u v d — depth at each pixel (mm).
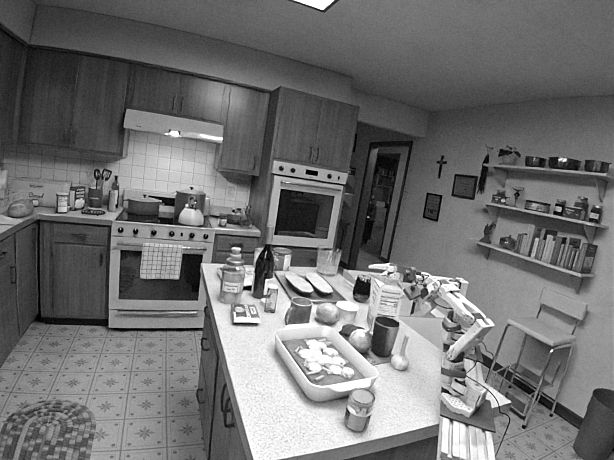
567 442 1961
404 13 1760
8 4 1631
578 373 2211
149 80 2544
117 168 2858
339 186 3015
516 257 2816
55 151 2637
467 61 2247
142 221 2480
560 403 2295
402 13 1764
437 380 1008
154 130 2516
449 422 766
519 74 2255
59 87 2307
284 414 768
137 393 1932
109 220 2367
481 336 800
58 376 1898
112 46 2355
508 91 2670
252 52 2756
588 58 1722
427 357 1147
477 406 804
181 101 2668
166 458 1521
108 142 2525
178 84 2632
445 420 762
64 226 2275
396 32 2021
